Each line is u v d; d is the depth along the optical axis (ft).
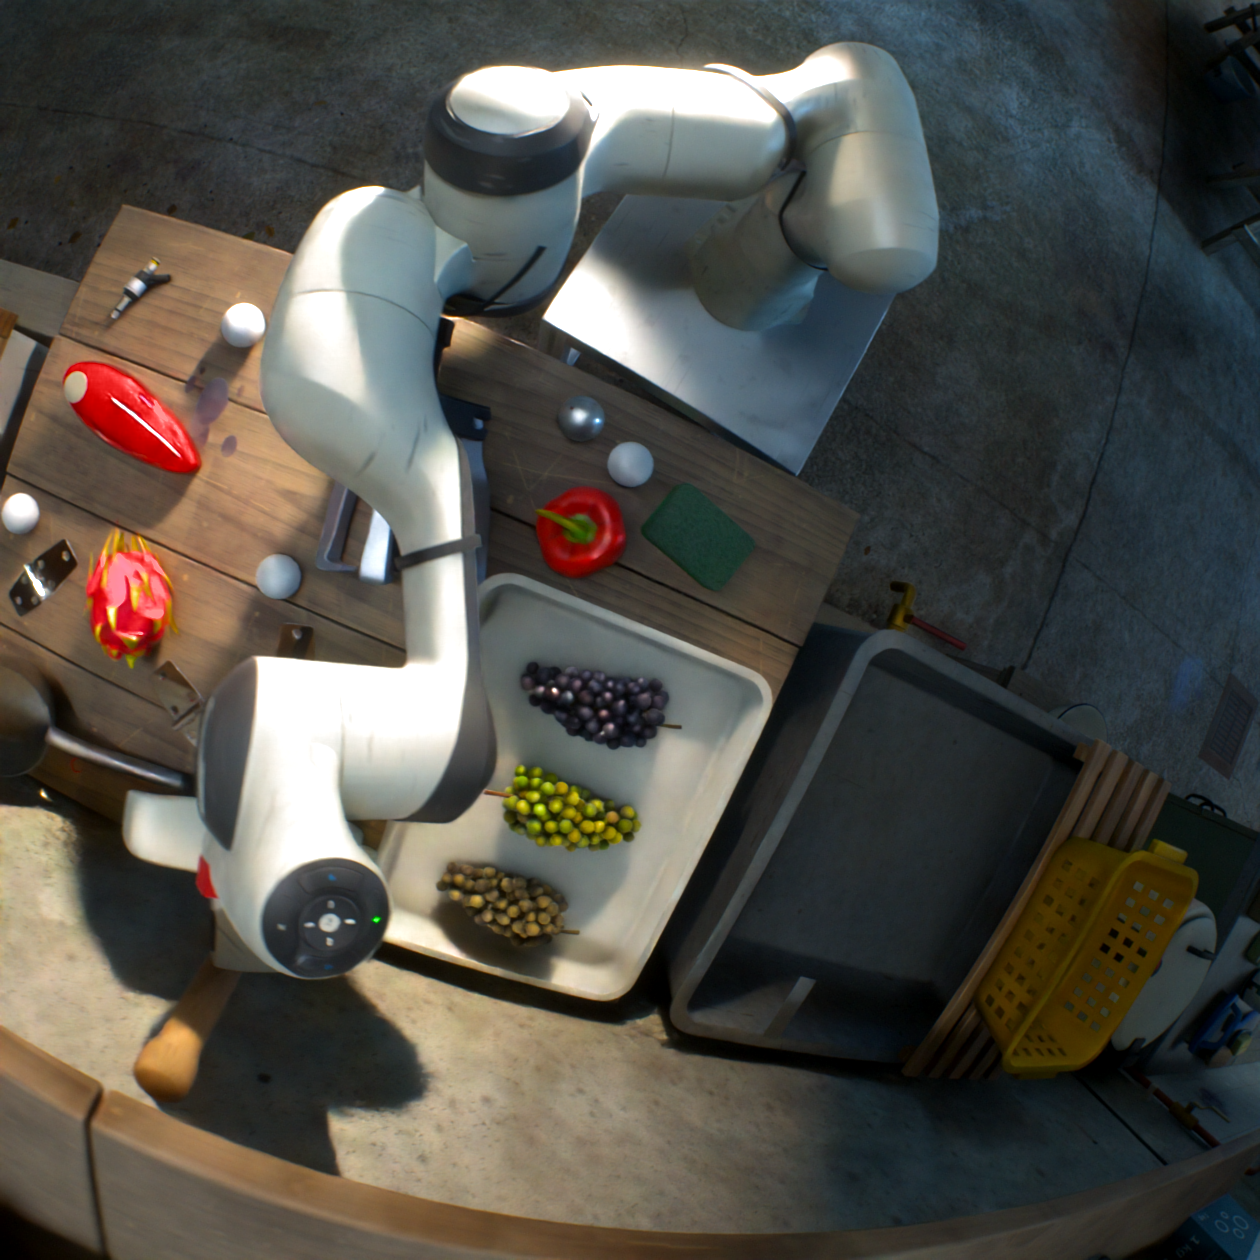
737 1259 0.678
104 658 1.856
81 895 1.582
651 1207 1.487
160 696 1.910
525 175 1.064
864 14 4.182
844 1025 2.594
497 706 2.113
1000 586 5.356
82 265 3.564
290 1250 0.538
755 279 2.219
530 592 1.999
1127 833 2.422
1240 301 5.455
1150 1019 2.728
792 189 1.706
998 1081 2.784
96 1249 0.498
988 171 4.660
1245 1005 3.355
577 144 1.073
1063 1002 2.458
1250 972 3.239
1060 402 5.169
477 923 2.083
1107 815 2.388
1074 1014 2.379
